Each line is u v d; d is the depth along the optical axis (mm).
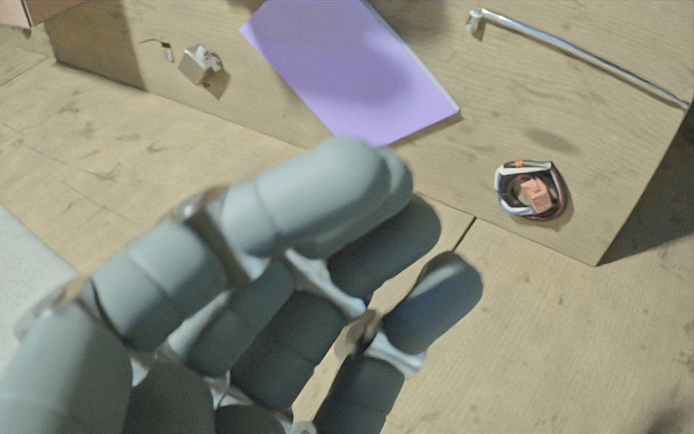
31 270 536
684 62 318
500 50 418
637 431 384
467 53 440
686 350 445
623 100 378
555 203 491
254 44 570
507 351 462
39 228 574
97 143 701
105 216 590
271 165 658
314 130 639
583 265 537
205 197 72
